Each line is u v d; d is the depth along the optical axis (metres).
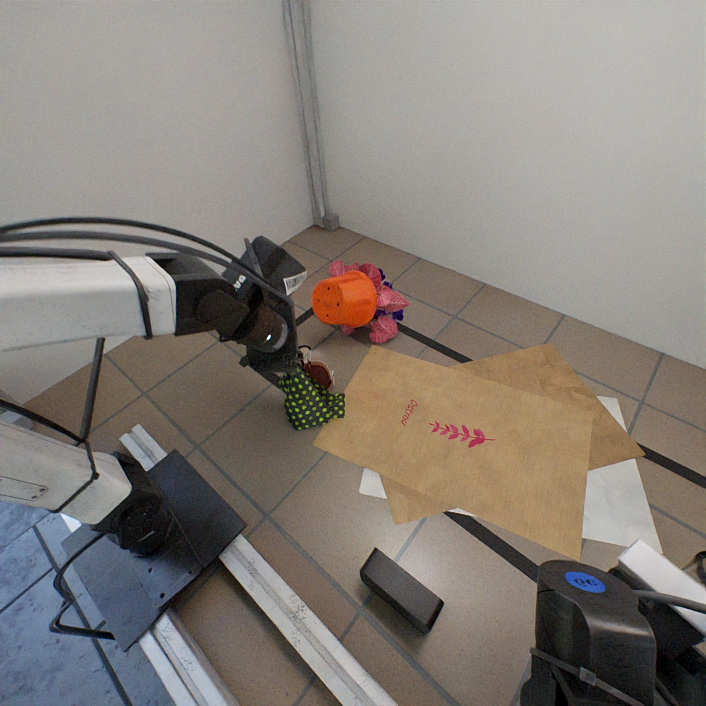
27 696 1.114
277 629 0.488
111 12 0.591
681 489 0.573
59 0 0.543
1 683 1.138
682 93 0.517
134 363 0.822
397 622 0.485
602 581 0.249
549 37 0.572
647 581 0.267
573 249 0.740
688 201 0.582
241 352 0.824
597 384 0.709
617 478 0.589
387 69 0.764
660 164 0.577
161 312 0.323
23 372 0.738
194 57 0.708
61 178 0.641
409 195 0.916
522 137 0.679
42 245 0.665
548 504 0.568
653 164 0.583
